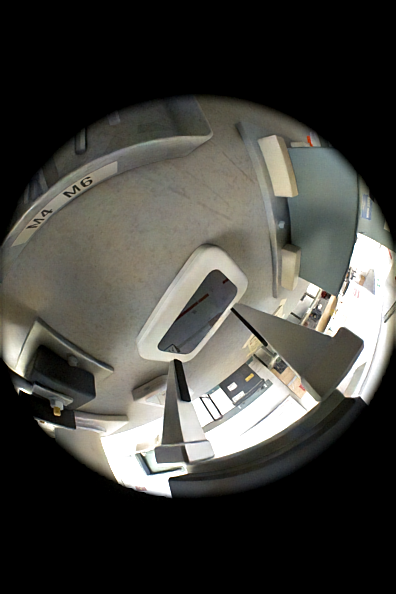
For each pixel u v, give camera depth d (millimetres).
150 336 85
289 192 73
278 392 1306
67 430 60
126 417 148
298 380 1236
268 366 1509
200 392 233
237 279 101
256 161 65
